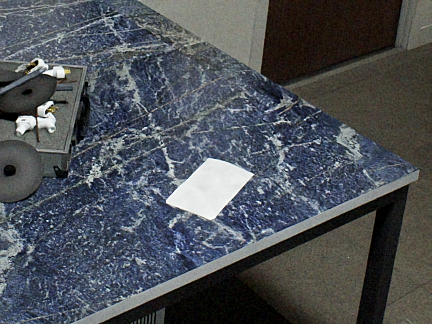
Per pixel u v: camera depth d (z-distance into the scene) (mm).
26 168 1765
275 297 2774
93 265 1586
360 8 4186
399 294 2827
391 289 2845
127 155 1903
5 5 2535
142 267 1590
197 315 2338
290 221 1740
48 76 1944
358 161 1947
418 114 3857
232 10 3578
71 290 1525
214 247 1654
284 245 1753
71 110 1940
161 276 1573
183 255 1627
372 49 4354
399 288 2852
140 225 1696
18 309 1476
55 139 1834
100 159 1883
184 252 1635
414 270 2936
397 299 2805
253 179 1858
